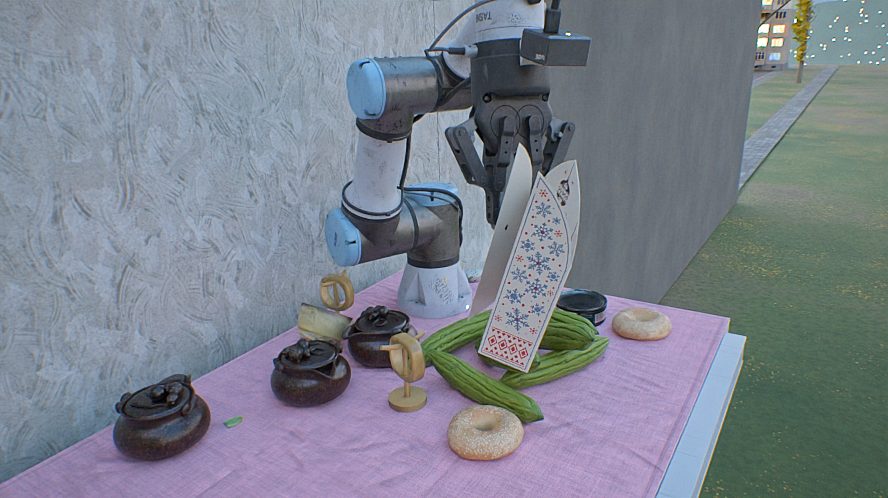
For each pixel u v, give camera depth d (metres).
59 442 0.775
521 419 0.711
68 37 0.711
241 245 0.967
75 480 0.655
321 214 1.107
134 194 0.807
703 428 0.713
